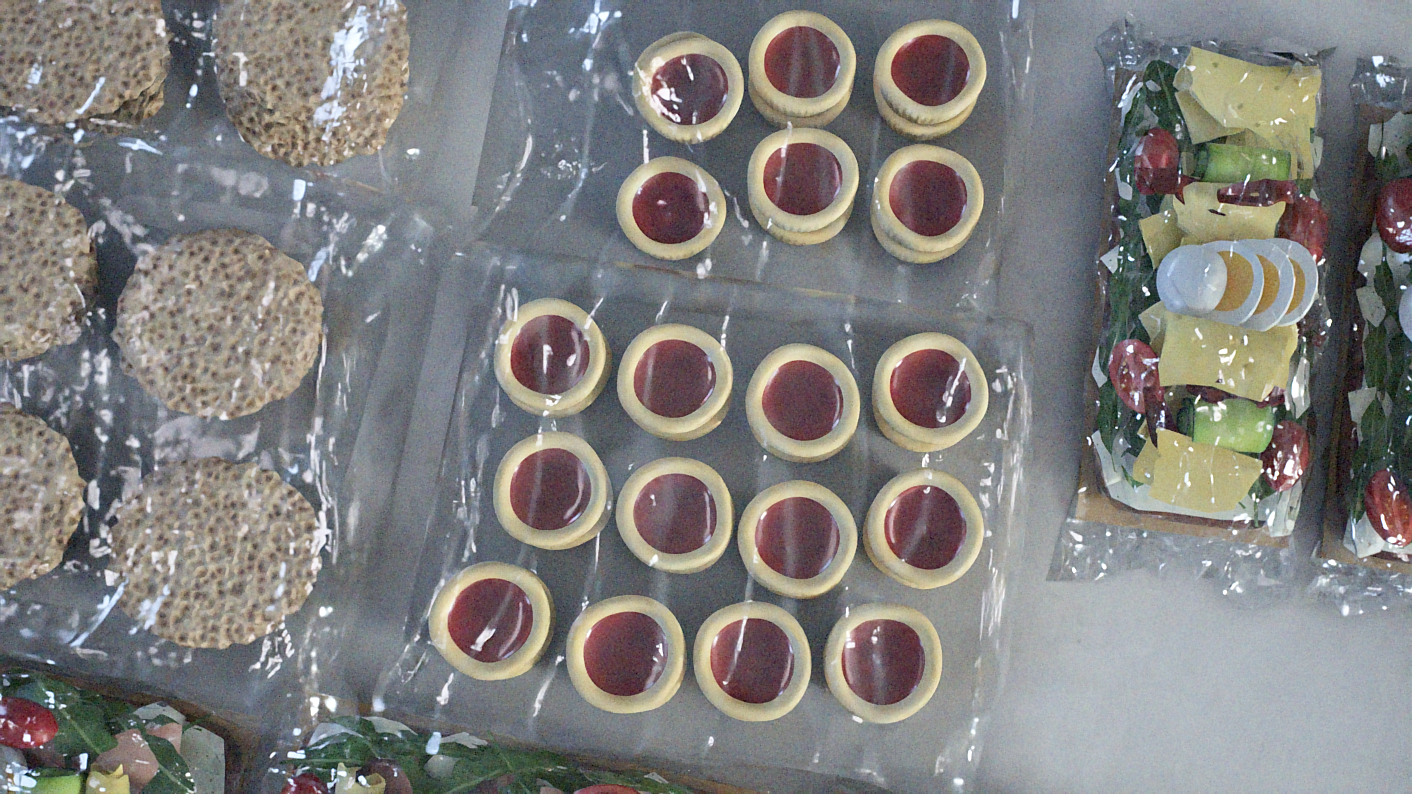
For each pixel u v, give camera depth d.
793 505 0.547
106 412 0.587
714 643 0.535
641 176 0.588
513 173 0.607
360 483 0.580
